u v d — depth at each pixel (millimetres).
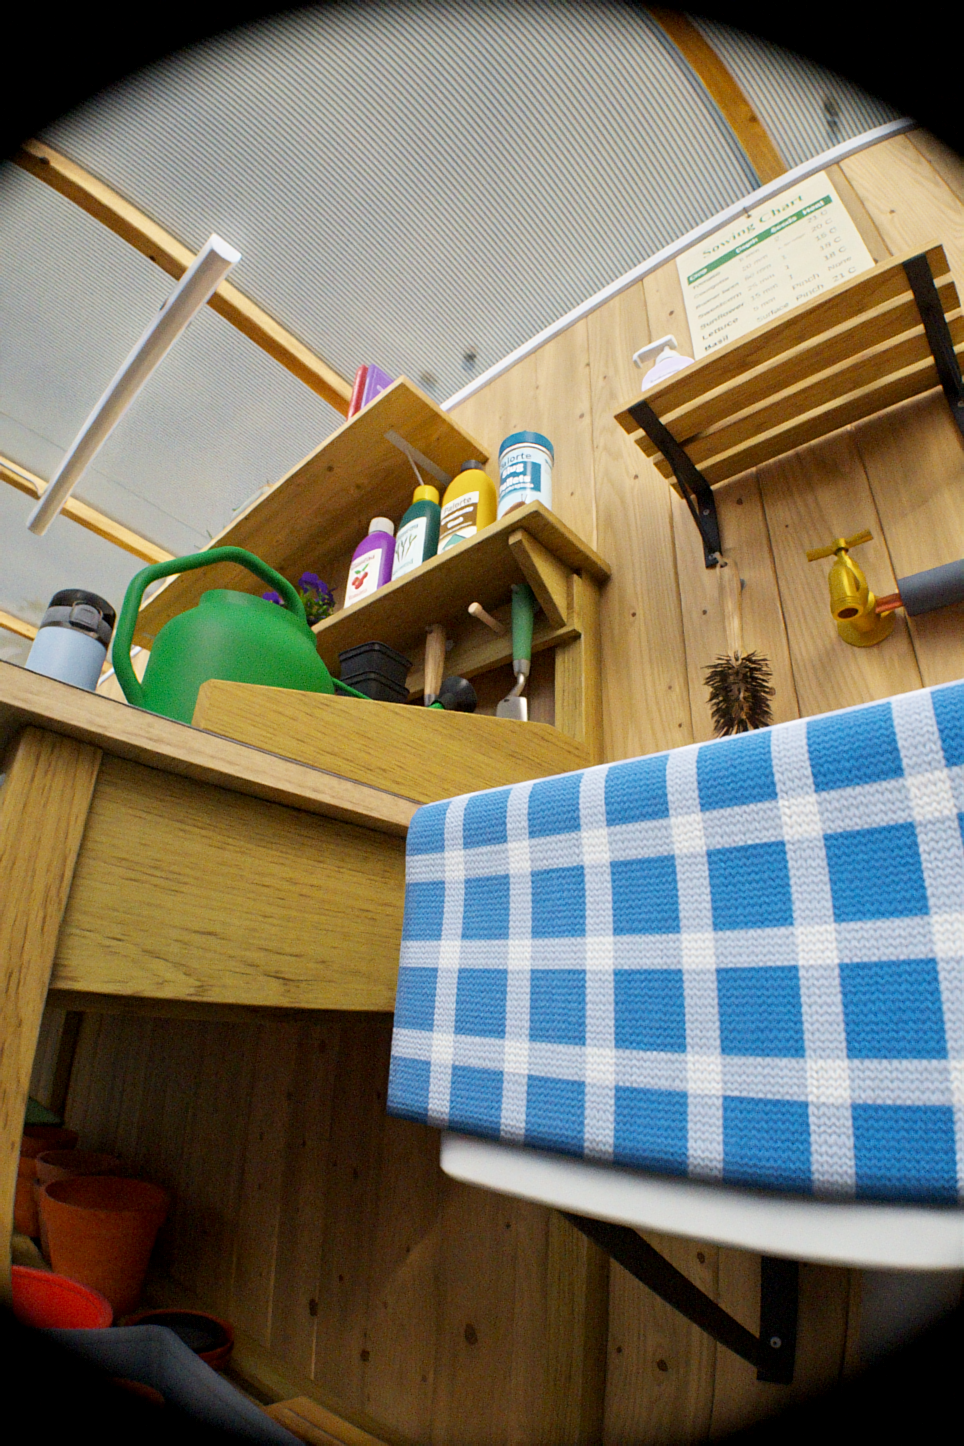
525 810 339
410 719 553
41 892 336
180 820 417
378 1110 902
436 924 360
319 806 479
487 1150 297
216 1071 1216
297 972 455
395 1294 775
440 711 584
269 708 451
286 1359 858
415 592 980
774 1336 489
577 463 1060
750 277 914
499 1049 307
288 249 1212
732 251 959
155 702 454
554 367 1197
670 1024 257
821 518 731
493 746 631
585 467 1044
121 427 1652
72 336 1403
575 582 880
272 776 441
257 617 516
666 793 286
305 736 469
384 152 1039
